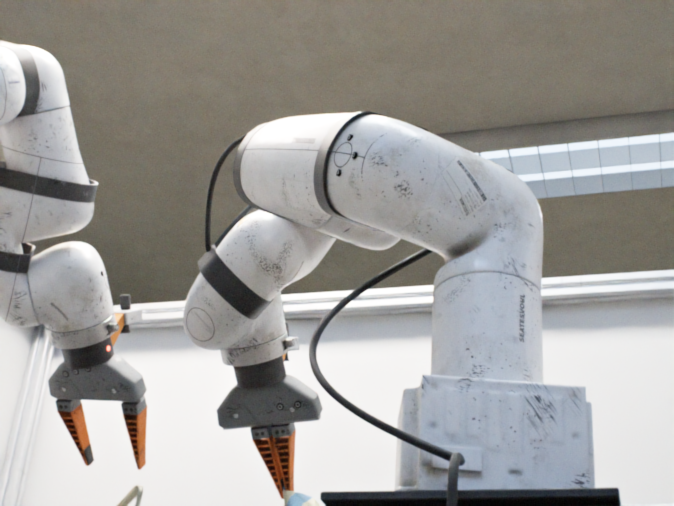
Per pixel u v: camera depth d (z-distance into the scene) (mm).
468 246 787
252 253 1058
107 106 3160
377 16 2741
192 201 3588
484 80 2931
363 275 3950
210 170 3417
